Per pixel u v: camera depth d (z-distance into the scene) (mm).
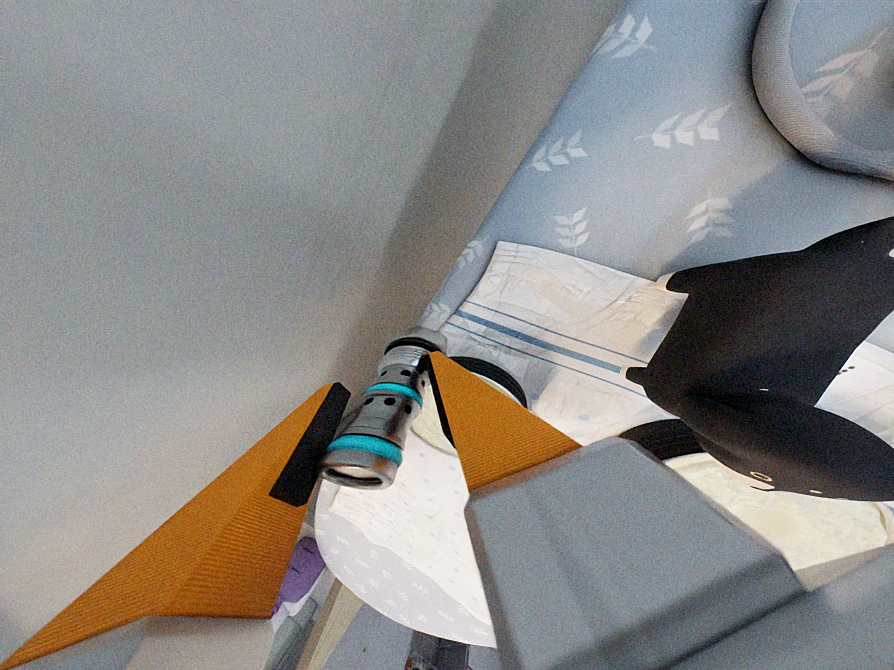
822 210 79
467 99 196
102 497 166
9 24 54
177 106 81
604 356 115
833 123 73
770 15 67
